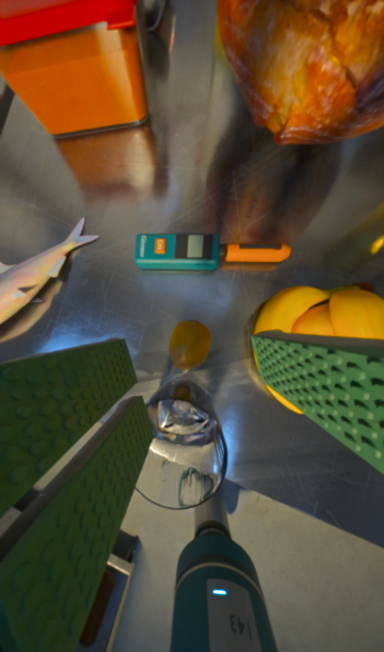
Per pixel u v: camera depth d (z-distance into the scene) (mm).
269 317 166
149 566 1065
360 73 100
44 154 235
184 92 216
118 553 1088
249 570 511
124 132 223
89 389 54
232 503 869
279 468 192
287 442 192
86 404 51
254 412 197
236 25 113
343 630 943
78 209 227
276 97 126
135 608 1068
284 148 201
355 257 190
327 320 156
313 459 189
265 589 991
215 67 212
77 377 50
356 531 182
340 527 184
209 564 497
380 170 189
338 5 87
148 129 220
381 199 188
